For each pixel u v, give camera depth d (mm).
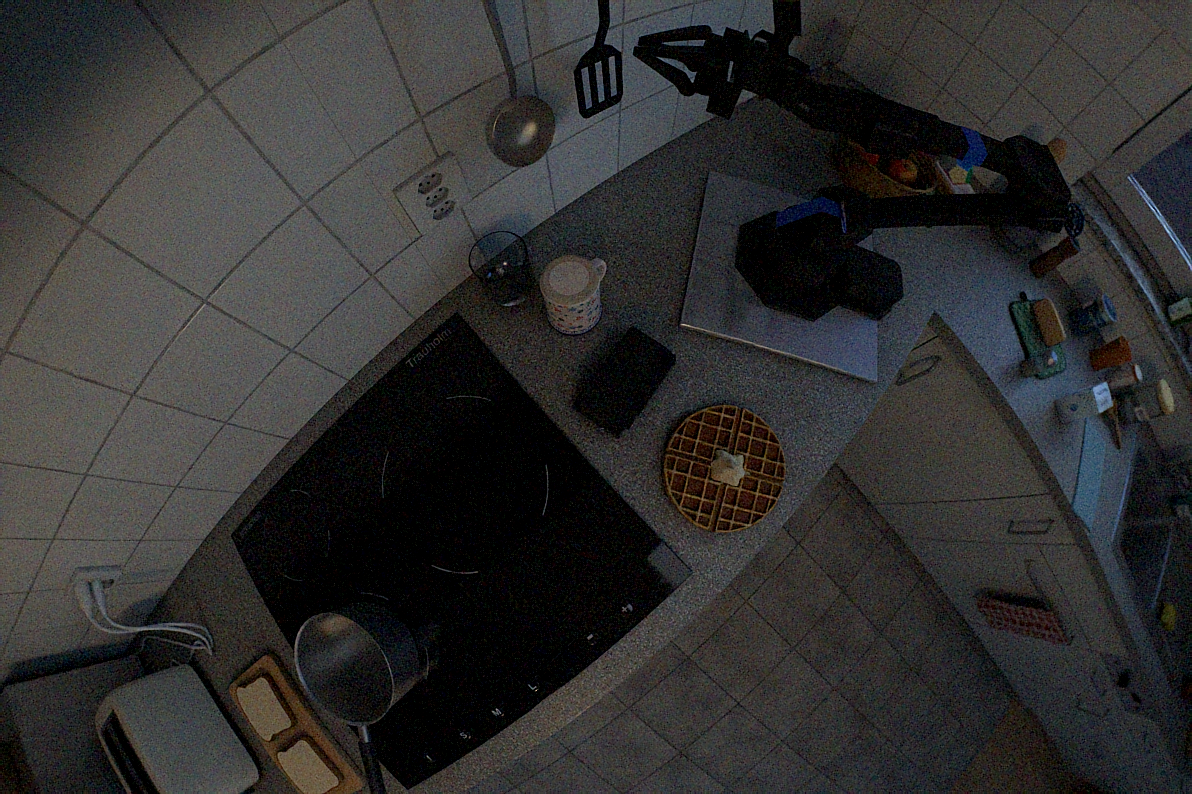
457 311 587
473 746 408
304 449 527
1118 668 427
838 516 1357
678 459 514
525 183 528
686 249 617
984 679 1099
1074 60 312
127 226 167
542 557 487
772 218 614
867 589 1272
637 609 468
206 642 409
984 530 800
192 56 130
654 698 1183
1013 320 596
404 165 363
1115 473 492
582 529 497
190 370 306
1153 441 507
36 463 160
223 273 278
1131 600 397
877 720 1103
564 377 558
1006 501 680
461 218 493
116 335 205
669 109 603
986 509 758
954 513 887
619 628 461
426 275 528
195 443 365
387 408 540
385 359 567
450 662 444
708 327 566
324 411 544
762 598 1281
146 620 418
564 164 552
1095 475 493
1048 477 519
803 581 1293
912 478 981
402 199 385
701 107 658
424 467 518
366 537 489
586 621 464
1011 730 982
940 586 1158
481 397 545
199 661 410
